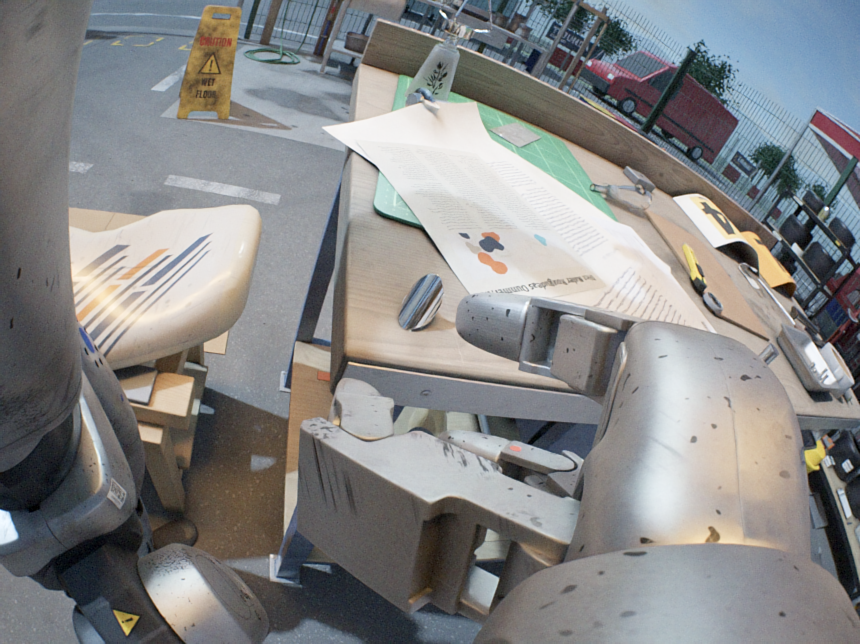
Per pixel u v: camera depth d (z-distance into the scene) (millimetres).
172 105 1924
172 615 172
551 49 3577
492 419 1055
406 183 341
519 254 329
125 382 526
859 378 5106
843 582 1376
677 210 767
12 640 366
